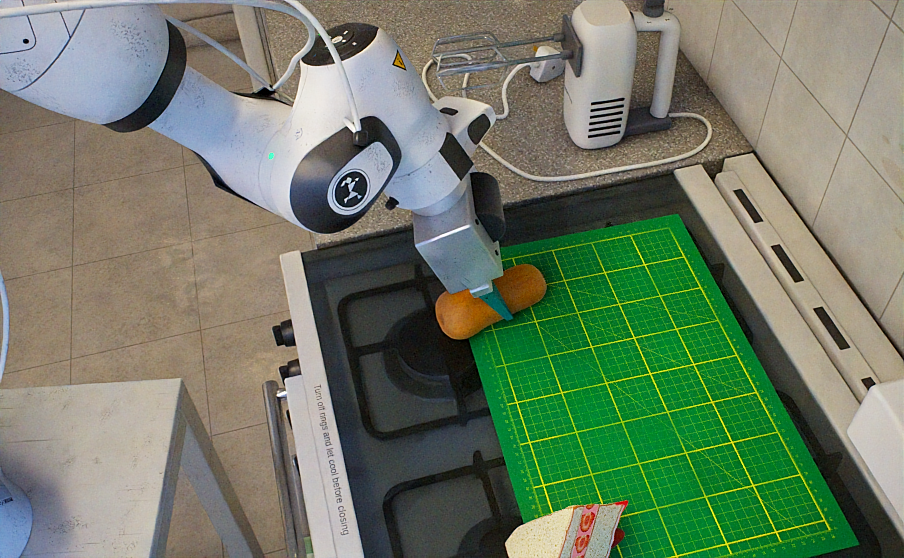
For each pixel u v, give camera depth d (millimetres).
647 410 959
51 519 992
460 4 1471
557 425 951
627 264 1093
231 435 2007
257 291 2277
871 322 1024
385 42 767
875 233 999
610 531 819
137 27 603
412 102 792
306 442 946
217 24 2934
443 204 880
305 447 942
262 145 779
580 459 924
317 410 970
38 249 2397
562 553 794
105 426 1067
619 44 1102
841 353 988
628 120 1245
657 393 972
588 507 793
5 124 2742
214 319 2223
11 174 2594
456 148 845
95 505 1001
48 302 2276
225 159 815
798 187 1133
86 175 2581
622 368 995
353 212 776
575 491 901
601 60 1112
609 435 941
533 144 1243
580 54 1107
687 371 990
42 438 1059
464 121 865
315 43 776
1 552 944
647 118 1246
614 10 1111
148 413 1077
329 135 753
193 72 772
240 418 2035
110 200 2510
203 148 808
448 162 844
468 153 870
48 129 2720
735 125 1255
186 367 2132
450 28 1428
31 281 2324
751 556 851
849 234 1047
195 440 1153
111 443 1052
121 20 593
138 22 604
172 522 1876
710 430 941
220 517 1315
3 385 2115
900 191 941
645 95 1304
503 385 985
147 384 1104
